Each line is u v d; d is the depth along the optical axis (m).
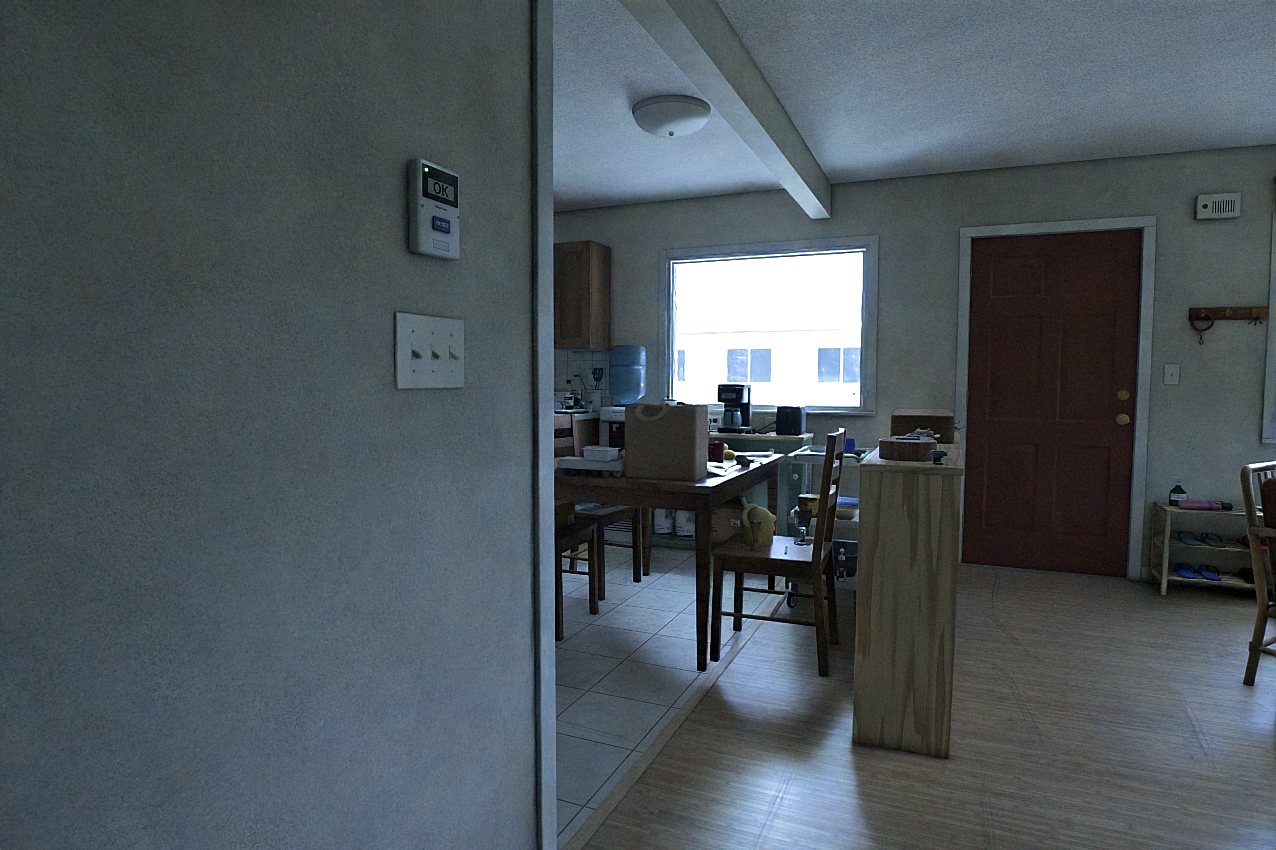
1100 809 1.908
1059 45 2.696
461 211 1.204
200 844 0.800
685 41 2.248
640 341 5.308
